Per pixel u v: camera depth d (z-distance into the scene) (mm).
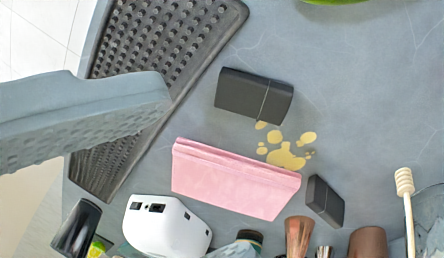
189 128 276
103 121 62
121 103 62
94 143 73
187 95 245
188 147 279
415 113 190
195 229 404
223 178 300
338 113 216
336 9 156
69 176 445
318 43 178
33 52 1476
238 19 173
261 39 189
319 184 266
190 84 224
